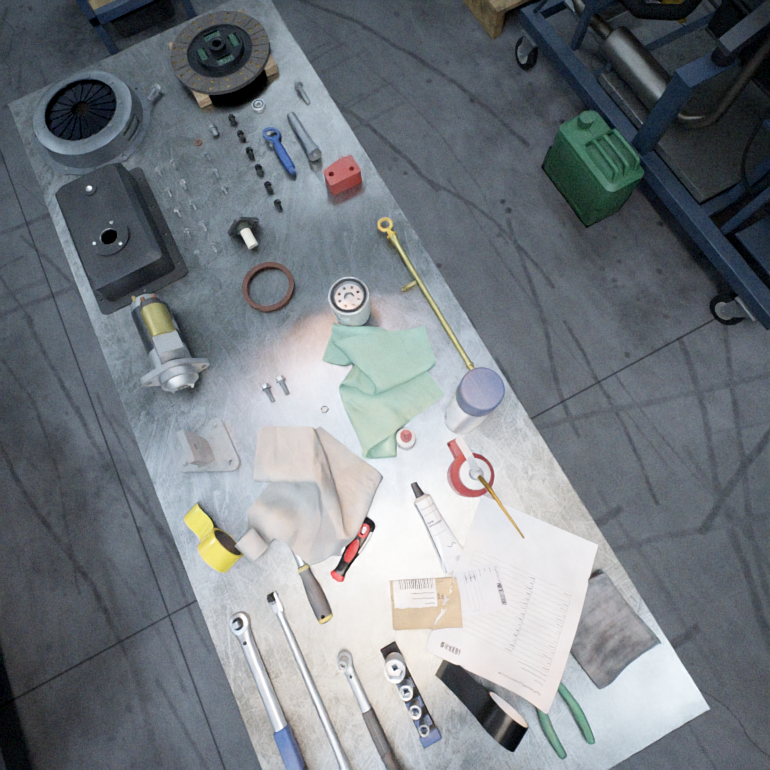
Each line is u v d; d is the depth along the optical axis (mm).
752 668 1466
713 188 1622
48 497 1741
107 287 920
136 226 923
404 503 831
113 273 905
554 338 1763
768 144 1650
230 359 918
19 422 1820
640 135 1645
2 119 2188
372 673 770
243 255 972
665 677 742
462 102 2045
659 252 1819
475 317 1803
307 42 2181
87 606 1639
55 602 1649
